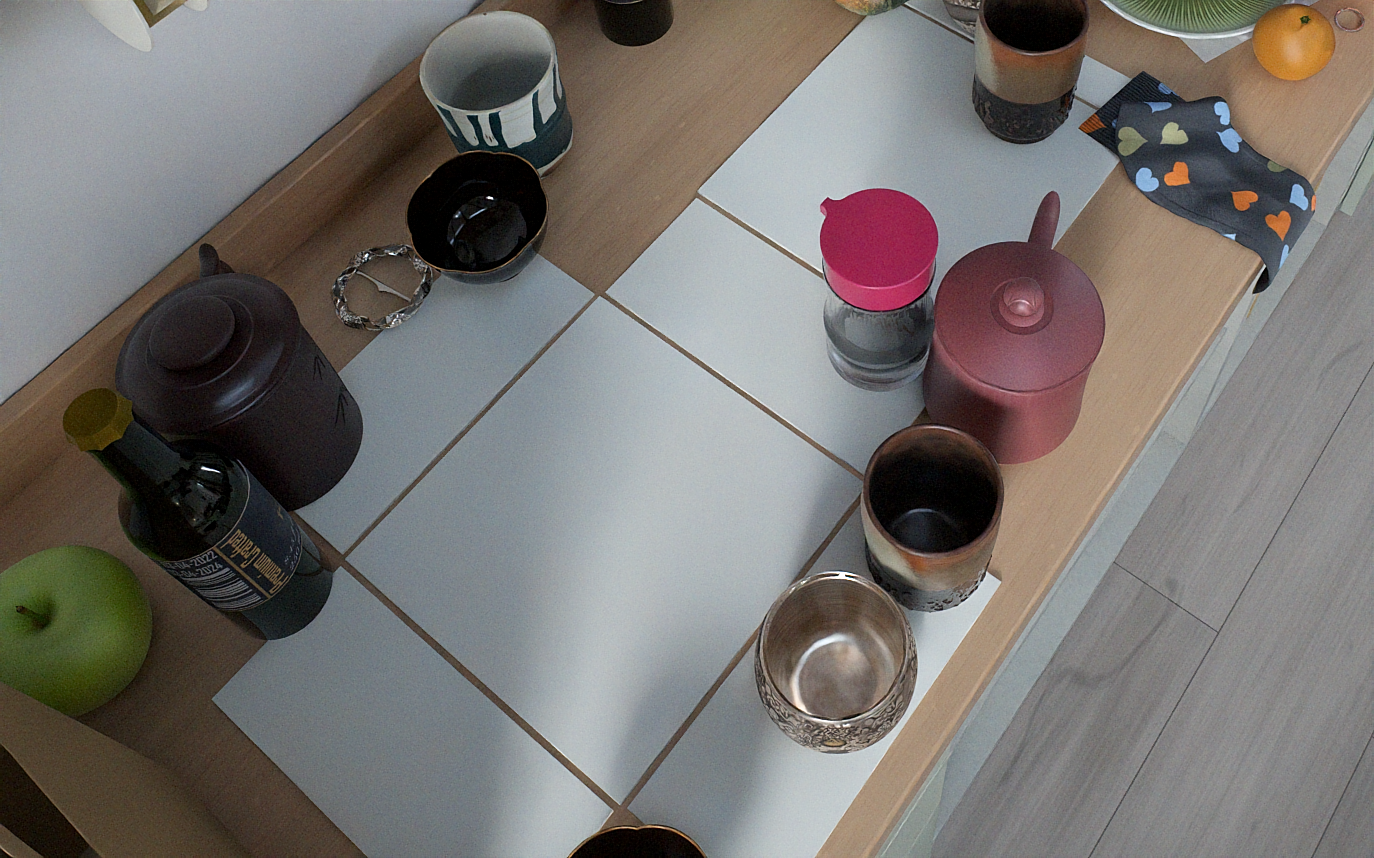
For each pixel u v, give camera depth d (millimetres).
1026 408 672
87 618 633
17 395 724
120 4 523
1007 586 700
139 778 587
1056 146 862
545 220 772
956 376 676
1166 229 826
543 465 743
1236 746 1490
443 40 806
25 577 642
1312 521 1638
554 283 812
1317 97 883
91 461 754
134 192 728
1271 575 1600
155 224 751
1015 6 840
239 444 665
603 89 903
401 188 859
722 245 825
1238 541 1626
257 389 652
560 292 808
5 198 664
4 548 725
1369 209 1901
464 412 763
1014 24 851
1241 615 1574
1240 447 1696
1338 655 1544
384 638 690
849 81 898
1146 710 1515
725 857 626
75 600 636
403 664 682
